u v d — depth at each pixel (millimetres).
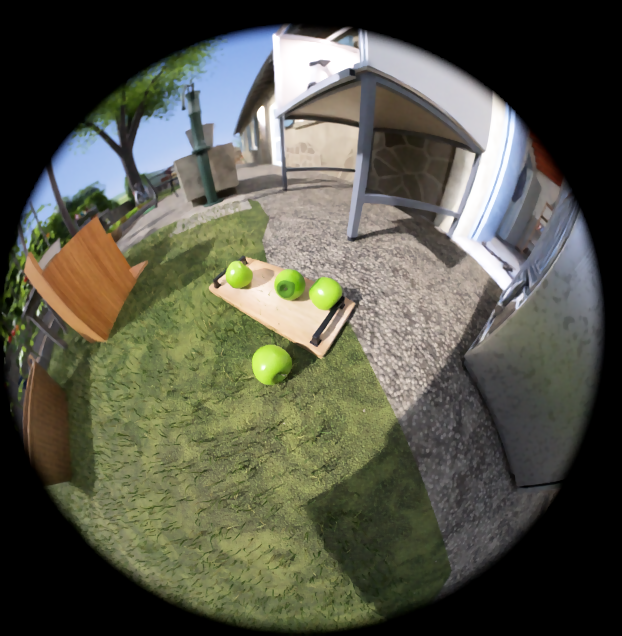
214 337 421
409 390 338
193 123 466
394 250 651
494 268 713
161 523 129
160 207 1867
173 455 251
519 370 163
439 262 632
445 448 247
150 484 191
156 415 297
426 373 356
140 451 235
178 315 466
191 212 1119
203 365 377
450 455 234
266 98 1794
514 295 273
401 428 293
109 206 2879
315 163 2054
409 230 805
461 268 629
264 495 227
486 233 903
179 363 378
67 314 221
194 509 183
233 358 389
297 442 290
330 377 363
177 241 785
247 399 337
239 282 443
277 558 131
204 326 440
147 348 383
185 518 162
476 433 245
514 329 172
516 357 171
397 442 276
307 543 159
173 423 287
